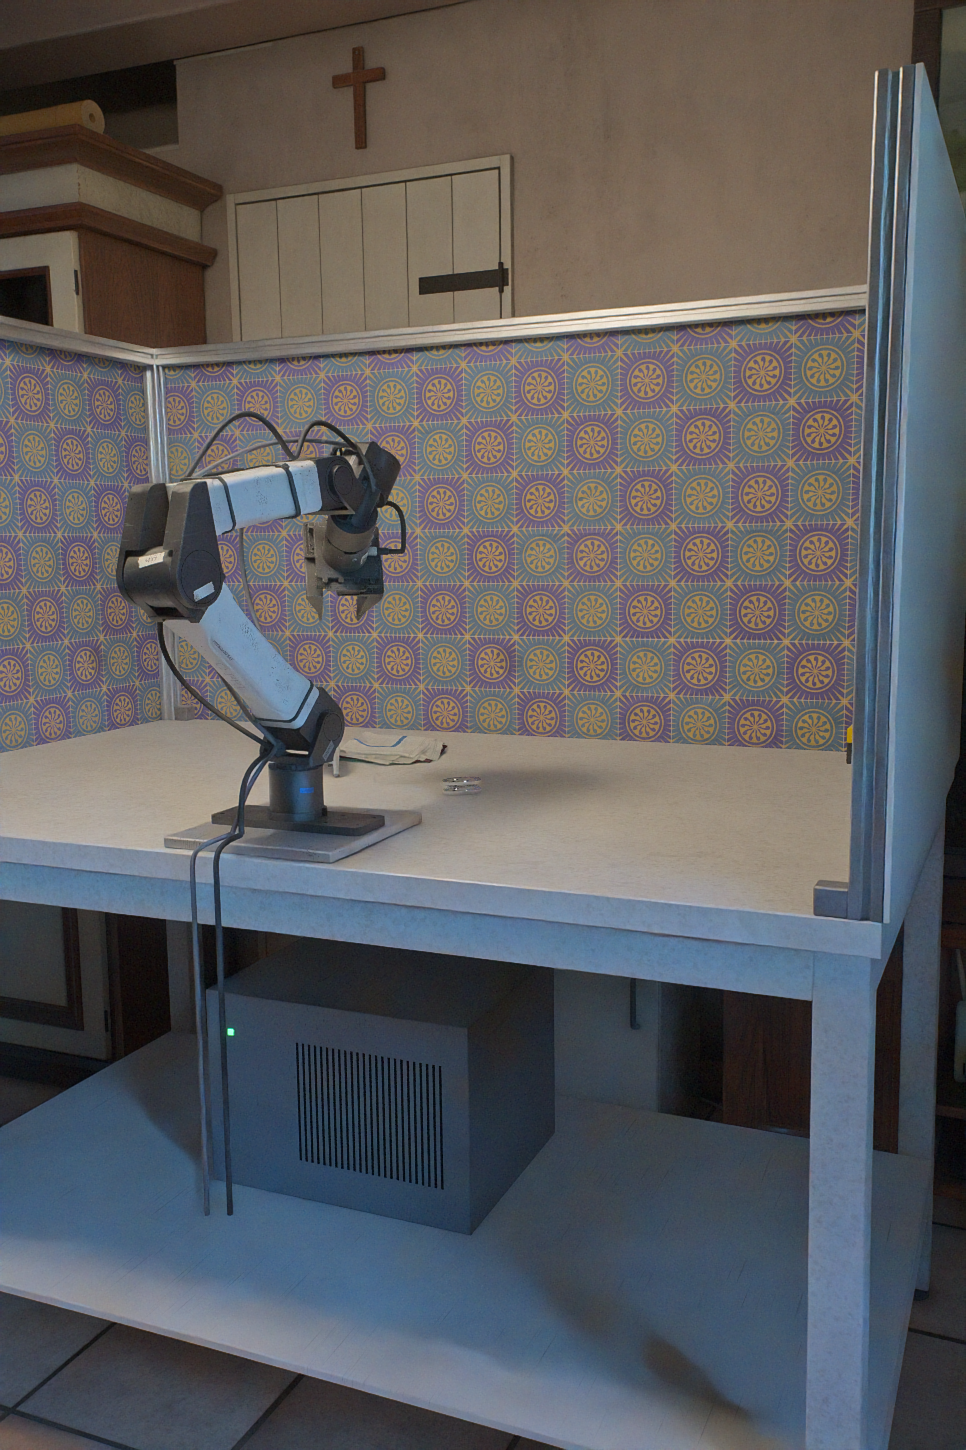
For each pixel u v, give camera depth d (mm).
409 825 1522
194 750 2132
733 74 2474
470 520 2228
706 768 1896
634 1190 1917
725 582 2066
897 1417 1782
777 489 2013
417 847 1427
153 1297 1668
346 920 1357
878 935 1127
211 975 3131
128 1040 2859
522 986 1937
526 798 1692
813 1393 1222
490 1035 1830
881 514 1084
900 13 2345
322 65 2816
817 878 1275
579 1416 1432
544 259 2673
